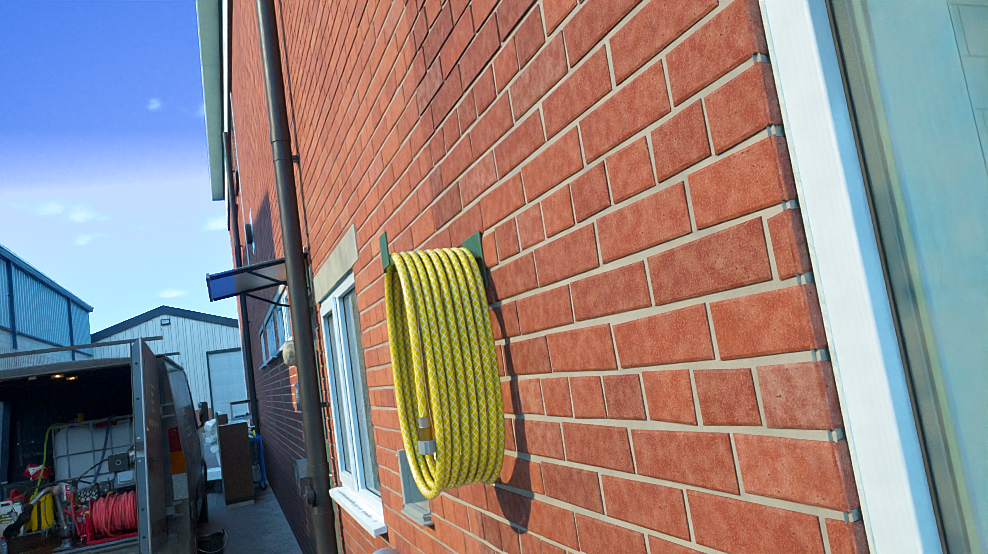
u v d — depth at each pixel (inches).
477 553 67.60
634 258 37.89
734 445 31.76
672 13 32.72
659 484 37.69
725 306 31.17
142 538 188.91
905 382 25.08
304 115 150.37
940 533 24.41
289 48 163.23
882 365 24.89
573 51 41.53
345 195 114.45
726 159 30.24
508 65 50.36
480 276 56.83
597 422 43.41
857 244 25.40
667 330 35.38
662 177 34.61
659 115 34.47
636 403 38.73
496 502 61.19
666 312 35.45
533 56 46.88
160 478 216.45
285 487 325.26
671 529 36.70
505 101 51.42
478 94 56.17
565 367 46.36
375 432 109.64
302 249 163.07
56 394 308.08
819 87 26.22
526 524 55.52
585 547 46.10
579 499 46.28
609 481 42.39
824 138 26.23
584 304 43.17
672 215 34.12
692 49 31.69
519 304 52.47
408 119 75.81
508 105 51.10
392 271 59.78
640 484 39.18
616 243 39.10
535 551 54.15
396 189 83.45
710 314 32.46
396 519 101.02
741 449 31.06
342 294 132.32
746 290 30.11
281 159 163.64
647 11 34.49
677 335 34.65
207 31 460.66
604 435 42.37
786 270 27.67
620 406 40.35
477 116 57.35
